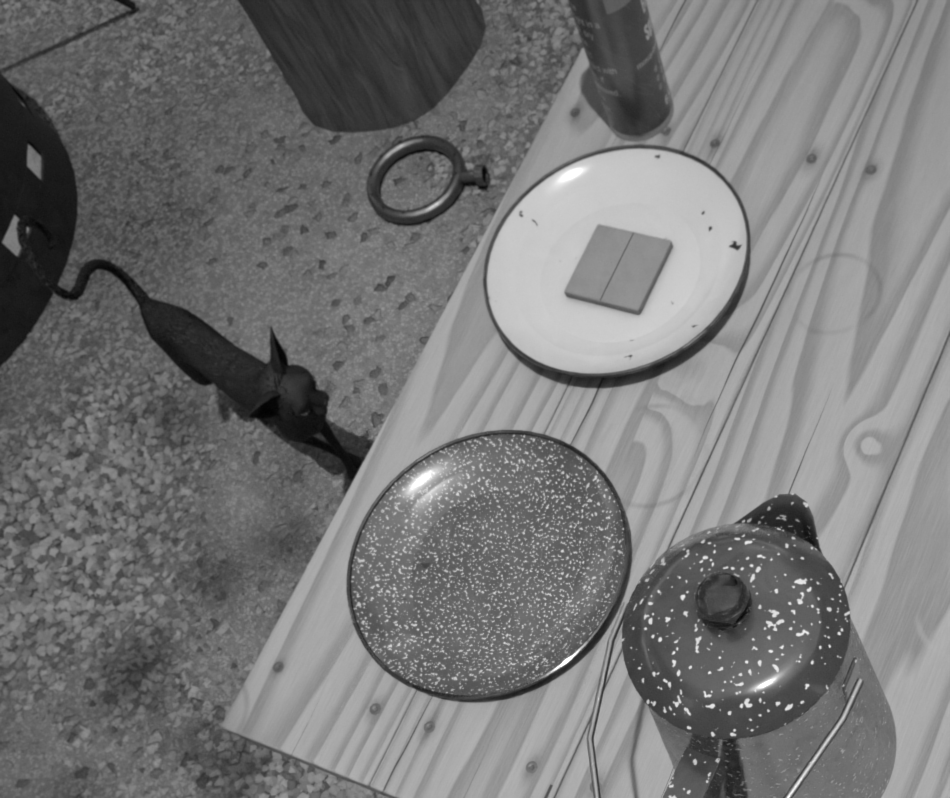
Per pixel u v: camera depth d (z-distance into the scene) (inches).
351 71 79.52
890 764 25.12
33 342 83.68
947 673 26.32
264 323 80.21
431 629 28.94
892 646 26.76
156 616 74.28
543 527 29.29
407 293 78.78
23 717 73.61
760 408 29.41
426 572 29.49
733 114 32.54
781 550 19.24
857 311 29.79
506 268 31.61
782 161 31.72
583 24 29.51
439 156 82.29
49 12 94.81
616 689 27.68
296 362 78.67
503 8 85.67
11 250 84.80
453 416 31.06
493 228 32.83
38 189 82.75
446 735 28.12
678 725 19.05
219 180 85.24
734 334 30.26
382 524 29.68
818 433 28.88
